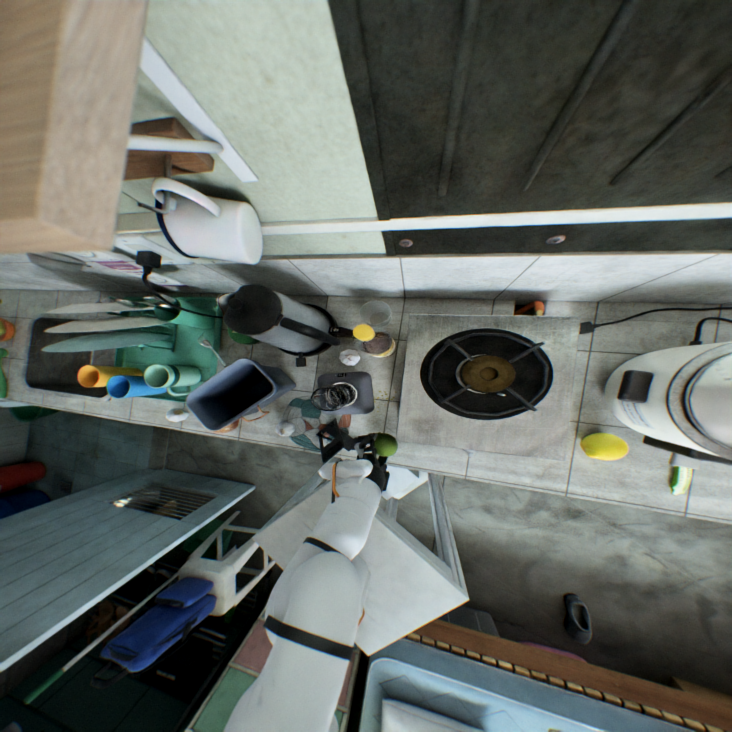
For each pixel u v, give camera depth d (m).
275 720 0.148
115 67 0.077
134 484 1.448
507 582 1.225
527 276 0.403
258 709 0.153
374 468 0.412
